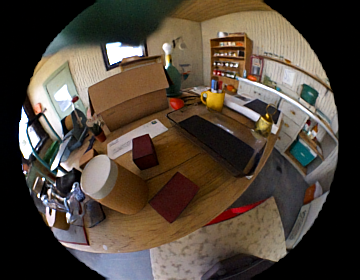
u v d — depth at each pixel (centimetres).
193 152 24.6
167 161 23.2
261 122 22.7
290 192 48.9
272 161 92.2
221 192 15.9
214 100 34.5
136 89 29.5
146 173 21.0
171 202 11.7
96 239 6.3
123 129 36.3
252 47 89.1
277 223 11.6
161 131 32.2
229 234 16.9
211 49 150.3
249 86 112.1
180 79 52.8
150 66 28.6
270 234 9.7
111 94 25.7
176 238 10.0
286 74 63.3
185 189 13.1
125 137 31.8
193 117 36.4
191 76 245.9
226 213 50.3
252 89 109.8
